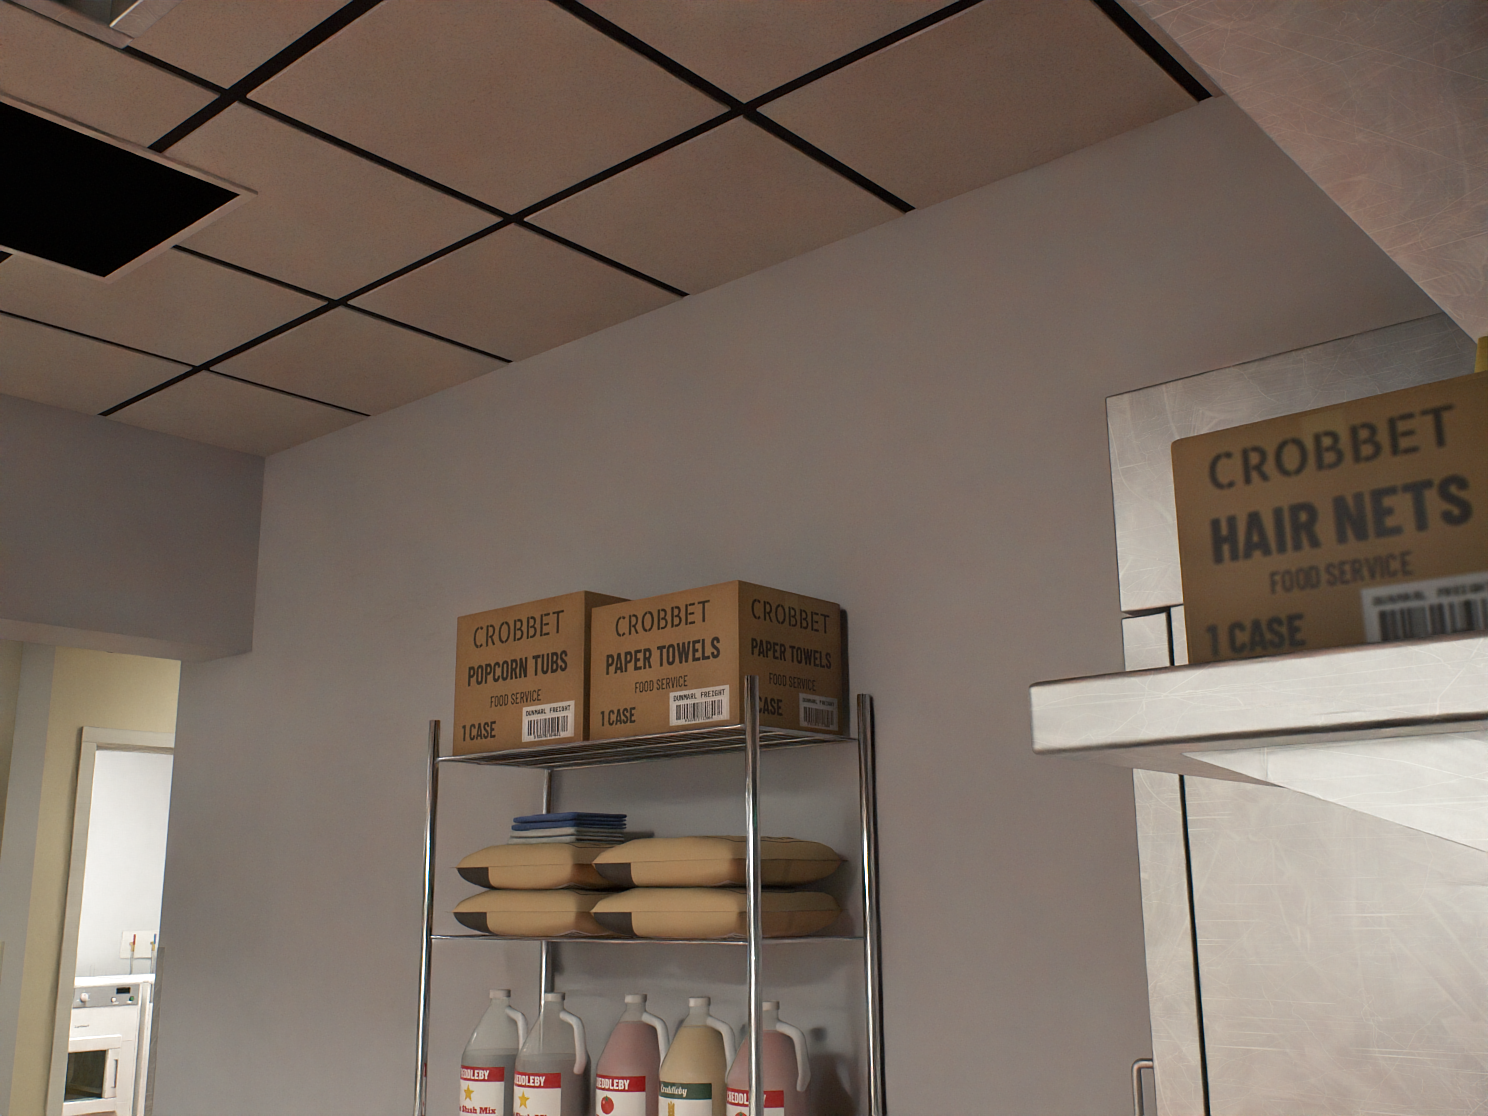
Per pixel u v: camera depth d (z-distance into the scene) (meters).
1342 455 0.473
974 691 2.559
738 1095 2.440
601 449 3.337
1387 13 0.660
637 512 3.220
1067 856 2.386
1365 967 1.387
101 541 3.932
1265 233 2.337
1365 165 0.798
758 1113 2.285
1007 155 2.620
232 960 4.015
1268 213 2.340
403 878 3.563
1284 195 2.327
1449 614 0.443
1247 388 1.565
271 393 3.811
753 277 3.101
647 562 3.172
